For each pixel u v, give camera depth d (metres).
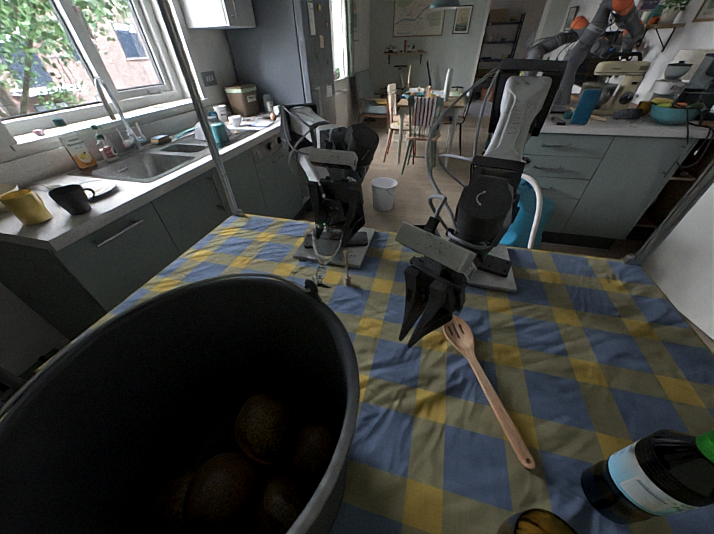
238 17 1.804
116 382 0.309
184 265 0.812
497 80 0.474
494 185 0.326
